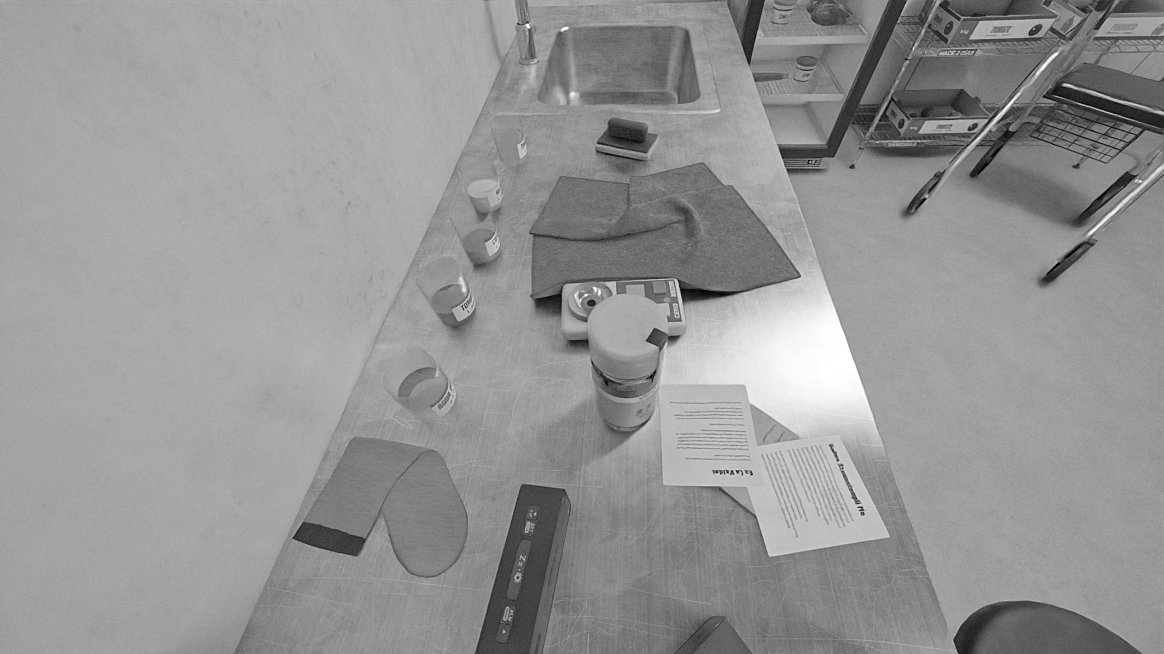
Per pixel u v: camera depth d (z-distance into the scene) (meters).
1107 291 1.683
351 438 0.465
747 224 0.649
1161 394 1.415
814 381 0.486
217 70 0.330
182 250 0.307
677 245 0.626
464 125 0.820
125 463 0.275
